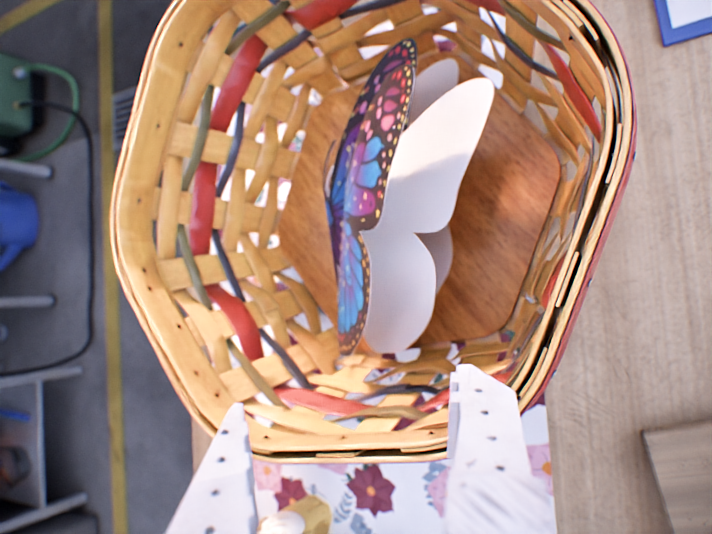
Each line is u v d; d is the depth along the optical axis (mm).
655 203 328
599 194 228
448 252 376
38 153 2020
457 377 146
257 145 426
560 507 348
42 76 2034
